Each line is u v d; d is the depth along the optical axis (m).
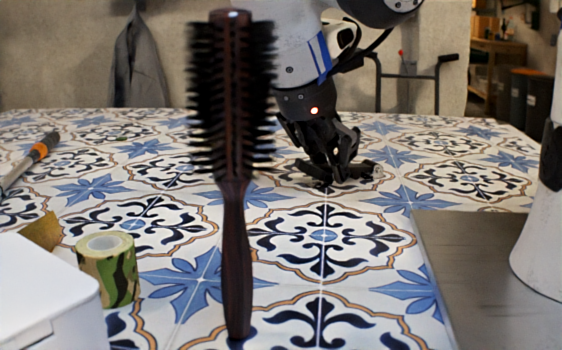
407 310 0.391
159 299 0.407
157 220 0.567
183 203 0.619
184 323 0.375
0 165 0.772
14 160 0.800
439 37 1.599
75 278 0.295
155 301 0.404
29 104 1.888
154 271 0.453
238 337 0.353
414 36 1.657
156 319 0.379
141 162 0.788
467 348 0.318
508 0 5.863
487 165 0.780
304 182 0.698
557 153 0.365
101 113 1.189
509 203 0.617
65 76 1.838
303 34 0.515
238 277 0.333
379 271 0.455
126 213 0.585
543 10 4.796
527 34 5.303
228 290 0.338
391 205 0.614
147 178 0.711
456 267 0.430
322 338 0.358
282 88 0.573
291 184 0.689
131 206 0.607
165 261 0.472
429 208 0.604
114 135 0.966
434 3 1.565
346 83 1.748
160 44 1.766
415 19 1.632
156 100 1.709
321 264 0.470
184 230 0.542
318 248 0.503
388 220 0.570
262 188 0.673
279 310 0.395
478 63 6.604
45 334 0.255
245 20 0.282
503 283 0.399
